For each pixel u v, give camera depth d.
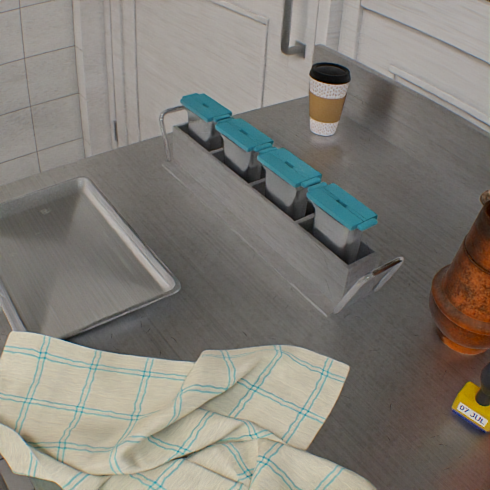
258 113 0.965
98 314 0.593
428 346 0.581
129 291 0.622
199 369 0.509
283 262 0.668
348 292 0.577
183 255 0.675
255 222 0.698
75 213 0.725
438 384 0.541
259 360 0.536
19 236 0.684
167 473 0.436
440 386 0.540
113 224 0.707
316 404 0.519
